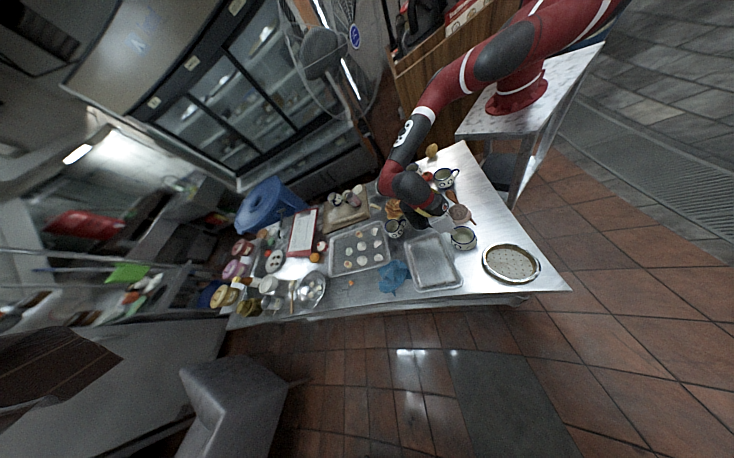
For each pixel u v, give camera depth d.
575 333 1.112
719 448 0.925
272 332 2.133
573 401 1.044
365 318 1.661
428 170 1.045
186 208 3.229
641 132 1.402
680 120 1.361
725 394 0.954
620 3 0.617
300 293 1.067
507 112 0.997
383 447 1.284
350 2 1.184
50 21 2.070
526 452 1.049
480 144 1.757
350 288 0.949
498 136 0.999
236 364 1.595
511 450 1.067
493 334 1.230
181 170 3.339
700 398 0.962
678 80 1.465
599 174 1.374
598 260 1.192
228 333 2.494
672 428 0.957
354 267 0.994
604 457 0.980
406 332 1.454
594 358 1.065
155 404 1.827
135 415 1.753
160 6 1.452
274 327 2.150
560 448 1.020
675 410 0.967
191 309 1.989
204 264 3.794
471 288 0.698
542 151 1.383
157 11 1.470
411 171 0.536
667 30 1.642
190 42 1.565
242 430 1.200
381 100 3.307
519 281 0.606
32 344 0.697
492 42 0.521
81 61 1.715
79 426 1.602
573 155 1.488
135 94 1.859
